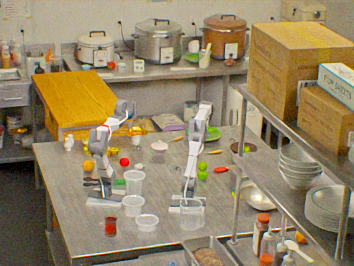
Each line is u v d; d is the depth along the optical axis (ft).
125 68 19.614
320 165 9.154
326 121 8.669
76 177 13.968
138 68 19.745
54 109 16.145
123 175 14.130
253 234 12.333
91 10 20.940
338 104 8.641
